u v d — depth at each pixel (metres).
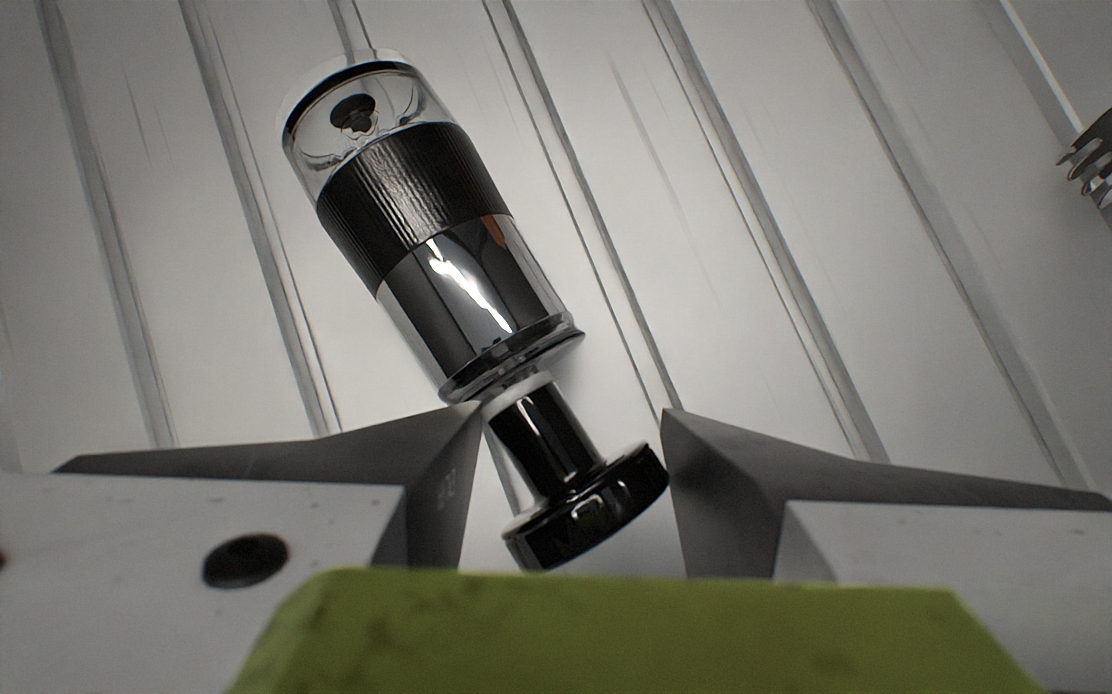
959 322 0.215
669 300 0.222
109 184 0.243
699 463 0.088
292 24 0.250
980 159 0.224
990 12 0.241
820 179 0.227
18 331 0.235
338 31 0.248
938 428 0.210
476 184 0.185
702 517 0.085
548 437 0.104
